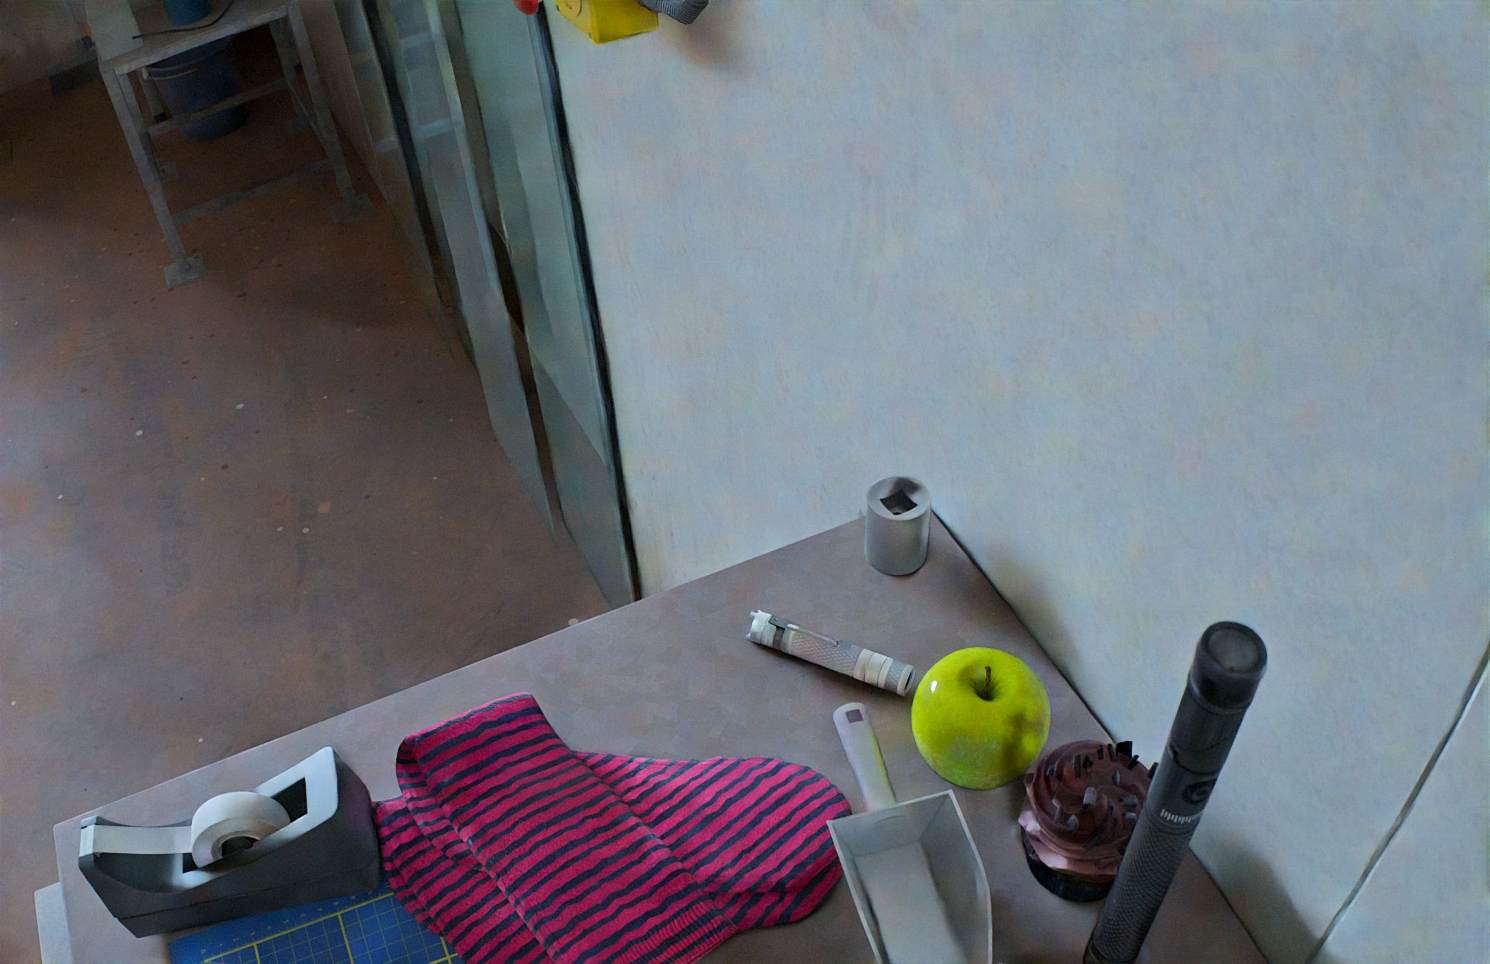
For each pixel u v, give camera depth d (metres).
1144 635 0.619
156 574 2.313
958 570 0.780
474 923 0.676
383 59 2.241
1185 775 0.460
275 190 3.158
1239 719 0.430
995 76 0.547
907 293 0.735
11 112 3.982
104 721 2.112
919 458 0.810
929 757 0.658
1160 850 0.501
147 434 2.590
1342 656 0.463
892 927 0.641
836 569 0.799
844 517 0.981
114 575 2.335
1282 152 0.384
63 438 2.646
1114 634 0.649
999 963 0.619
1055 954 0.615
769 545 1.192
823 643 0.742
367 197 3.022
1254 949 0.590
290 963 0.693
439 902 0.687
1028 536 0.706
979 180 0.604
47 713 2.149
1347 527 0.433
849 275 0.803
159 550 2.353
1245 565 0.513
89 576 2.347
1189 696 0.437
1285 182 0.390
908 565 0.779
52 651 2.242
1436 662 0.402
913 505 0.766
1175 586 0.575
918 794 0.688
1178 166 0.449
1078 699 0.705
